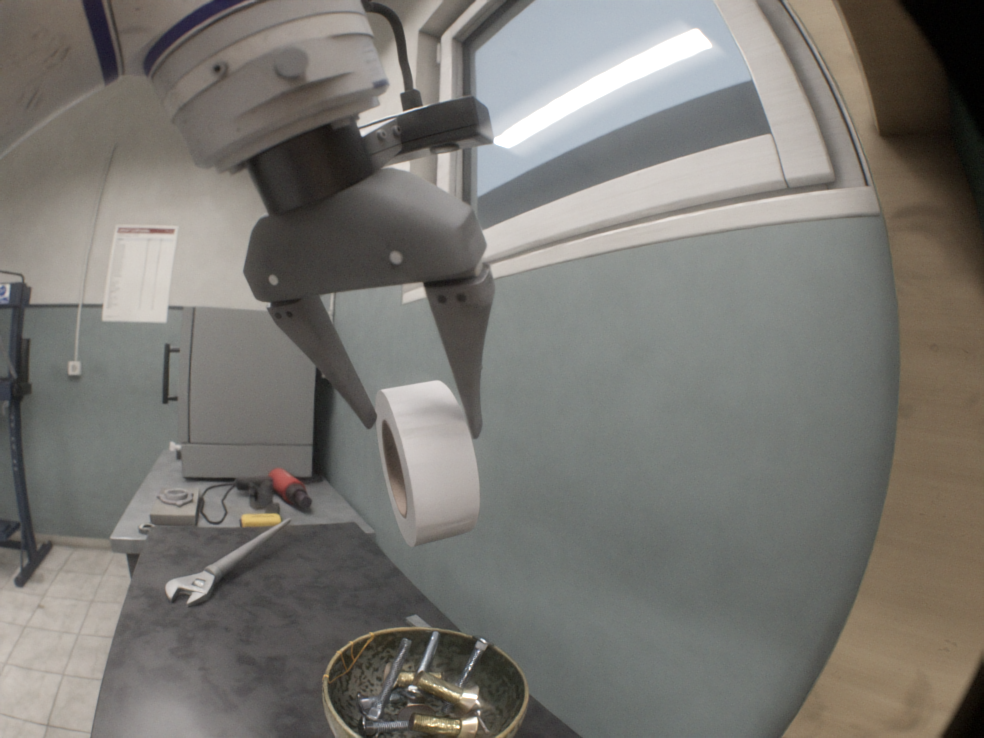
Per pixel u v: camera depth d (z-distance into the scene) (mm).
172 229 2065
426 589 779
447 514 239
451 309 183
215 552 577
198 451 1238
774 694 174
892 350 130
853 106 93
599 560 408
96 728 185
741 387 269
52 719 682
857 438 162
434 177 945
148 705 237
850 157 156
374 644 323
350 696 283
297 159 142
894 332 127
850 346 168
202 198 2118
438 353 772
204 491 1140
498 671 295
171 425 2181
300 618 435
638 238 372
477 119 184
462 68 839
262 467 1332
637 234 373
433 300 184
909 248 90
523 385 551
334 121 132
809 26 89
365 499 1119
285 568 561
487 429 625
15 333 1447
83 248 1837
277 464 1352
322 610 459
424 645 335
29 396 1765
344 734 203
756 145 248
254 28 90
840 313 175
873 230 130
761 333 249
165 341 2128
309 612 451
